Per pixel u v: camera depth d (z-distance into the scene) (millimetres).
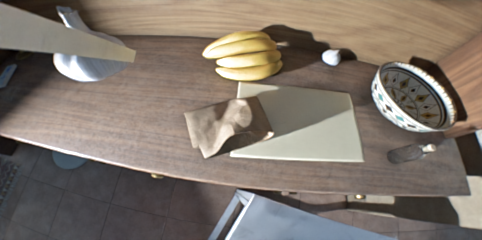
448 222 434
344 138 359
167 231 947
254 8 384
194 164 321
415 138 367
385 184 311
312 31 425
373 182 314
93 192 1020
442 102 349
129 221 955
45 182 1012
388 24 347
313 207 1055
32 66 434
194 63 442
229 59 373
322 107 394
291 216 352
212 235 844
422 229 959
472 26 275
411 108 399
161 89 398
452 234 926
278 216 352
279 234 333
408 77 402
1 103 362
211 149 324
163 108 374
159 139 340
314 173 321
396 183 312
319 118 380
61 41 61
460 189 304
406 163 335
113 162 312
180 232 950
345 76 450
